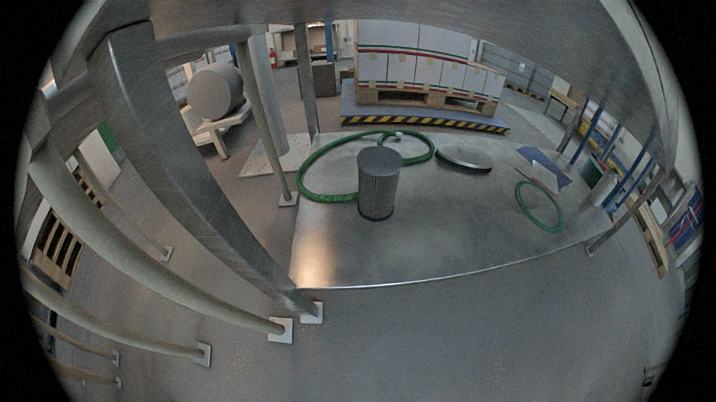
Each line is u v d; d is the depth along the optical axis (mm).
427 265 387
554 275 547
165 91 70
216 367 384
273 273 262
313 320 515
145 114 59
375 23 830
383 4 186
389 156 375
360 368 433
